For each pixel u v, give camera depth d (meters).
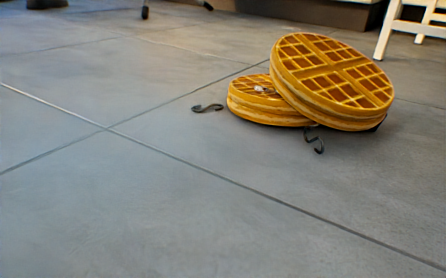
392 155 0.415
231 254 0.253
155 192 0.313
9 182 0.308
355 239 0.278
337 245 0.270
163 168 0.350
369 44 1.081
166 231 0.269
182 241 0.261
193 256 0.248
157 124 0.442
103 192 0.306
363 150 0.421
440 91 0.675
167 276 0.231
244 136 0.430
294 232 0.279
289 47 0.433
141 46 0.817
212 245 0.259
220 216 0.290
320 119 0.389
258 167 0.366
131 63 0.682
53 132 0.399
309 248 0.264
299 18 1.399
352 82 0.420
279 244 0.266
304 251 0.261
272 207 0.306
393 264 0.256
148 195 0.308
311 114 0.389
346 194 0.334
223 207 0.301
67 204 0.288
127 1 1.593
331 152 0.410
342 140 0.442
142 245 0.254
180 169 0.350
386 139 0.455
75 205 0.288
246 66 0.731
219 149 0.395
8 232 0.254
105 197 0.300
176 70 0.664
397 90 0.659
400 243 0.278
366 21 1.276
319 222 0.293
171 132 0.424
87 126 0.420
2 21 0.949
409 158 0.412
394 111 0.553
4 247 0.241
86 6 1.341
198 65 0.708
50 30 0.895
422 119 0.531
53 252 0.241
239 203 0.308
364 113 0.376
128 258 0.242
